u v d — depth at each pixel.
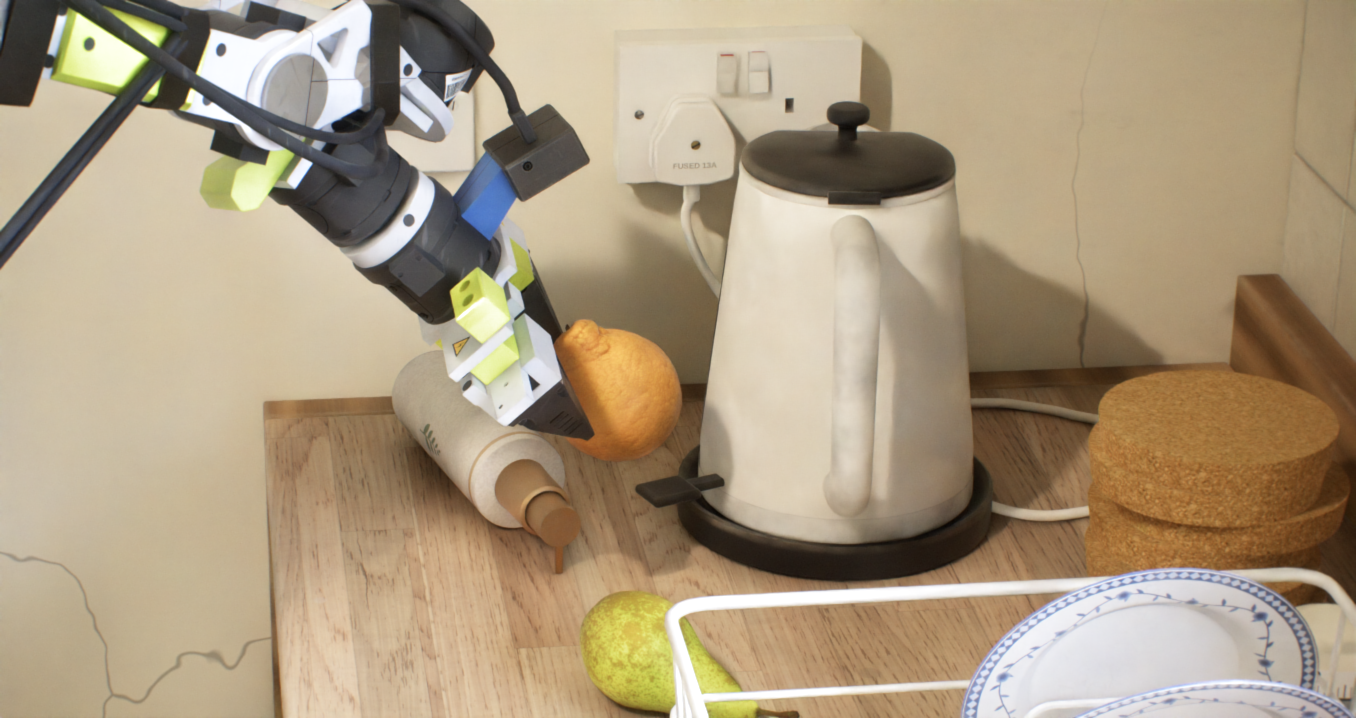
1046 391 2.037
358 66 1.618
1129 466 1.691
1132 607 1.426
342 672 1.678
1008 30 1.981
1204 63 2.007
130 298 1.969
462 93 1.940
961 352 1.799
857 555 1.776
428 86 1.633
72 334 1.973
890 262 1.741
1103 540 1.736
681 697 1.466
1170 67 2.005
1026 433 1.975
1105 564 1.722
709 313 2.026
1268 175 2.043
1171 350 2.082
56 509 2.017
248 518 2.037
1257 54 2.010
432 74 1.634
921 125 1.997
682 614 1.477
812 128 1.841
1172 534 1.699
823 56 1.932
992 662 1.422
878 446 1.770
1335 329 1.971
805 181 1.736
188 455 2.015
